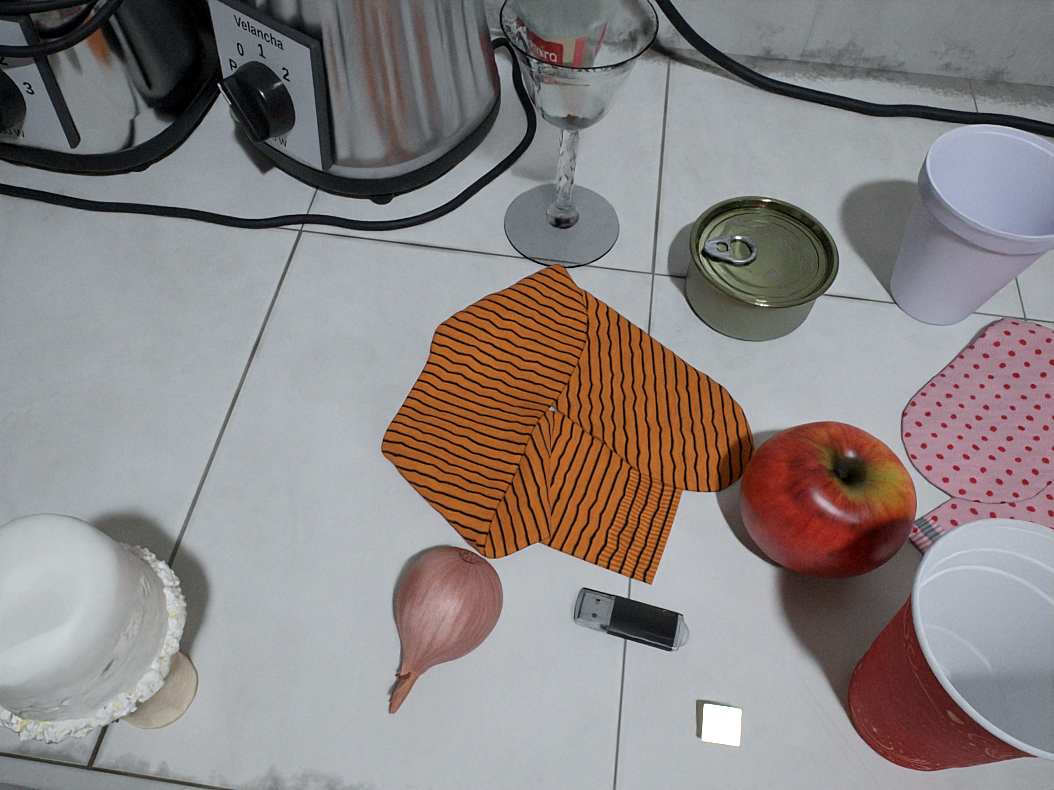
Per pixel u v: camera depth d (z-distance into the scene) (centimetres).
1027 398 45.0
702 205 53.1
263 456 42.7
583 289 49.0
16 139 51.1
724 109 58.2
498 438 42.7
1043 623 31.5
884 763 35.4
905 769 35.3
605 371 45.7
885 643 32.1
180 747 35.2
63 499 41.2
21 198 52.2
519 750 35.4
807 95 58.3
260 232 51.1
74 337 46.5
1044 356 45.9
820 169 55.1
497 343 46.1
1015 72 59.8
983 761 30.2
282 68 45.9
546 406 43.8
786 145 56.3
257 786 34.4
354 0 42.8
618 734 35.8
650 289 49.3
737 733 35.2
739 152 55.9
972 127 43.9
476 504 39.8
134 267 49.4
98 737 35.3
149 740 35.3
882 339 47.6
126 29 47.9
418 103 48.4
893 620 32.2
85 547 26.4
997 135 44.2
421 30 45.9
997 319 48.6
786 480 35.9
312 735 35.5
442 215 51.9
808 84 59.9
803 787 34.8
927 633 36.0
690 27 56.8
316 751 35.2
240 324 47.2
